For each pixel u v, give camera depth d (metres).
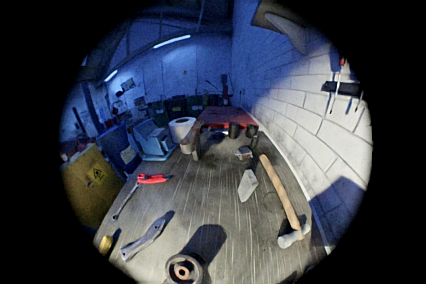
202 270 0.054
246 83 1.031
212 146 0.441
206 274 0.059
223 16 0.962
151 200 0.200
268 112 0.557
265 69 0.472
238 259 0.086
